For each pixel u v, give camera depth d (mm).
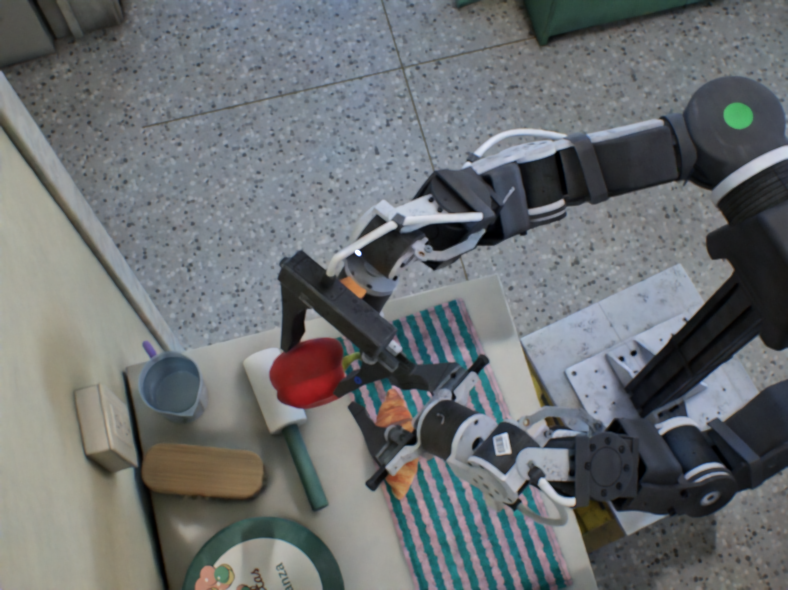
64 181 1271
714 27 2572
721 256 1192
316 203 2416
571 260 2377
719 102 1140
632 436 1018
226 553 1268
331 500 1355
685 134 1141
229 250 2378
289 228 2396
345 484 1361
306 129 2475
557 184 1156
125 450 1132
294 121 2481
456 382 1075
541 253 2382
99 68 2521
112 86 2506
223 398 1396
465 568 1325
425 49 2545
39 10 2570
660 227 2405
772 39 2563
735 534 2189
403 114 2490
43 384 983
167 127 2473
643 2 2444
